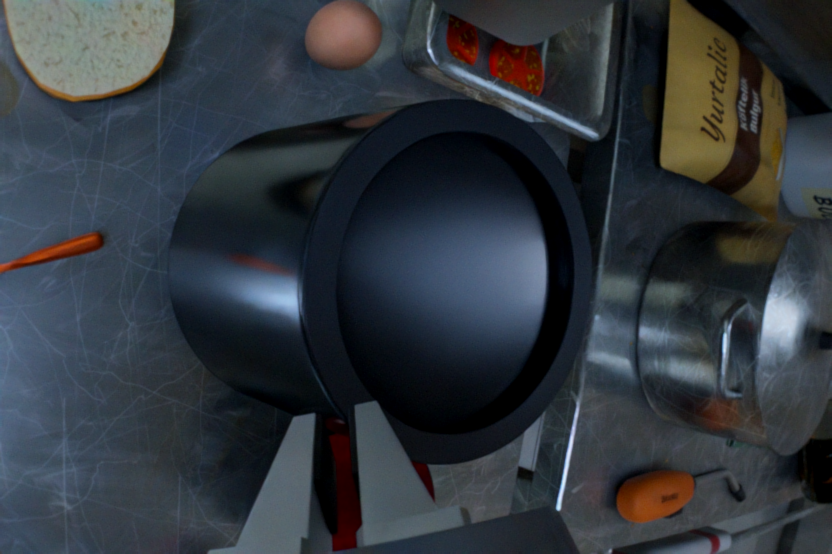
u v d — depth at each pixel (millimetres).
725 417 553
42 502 318
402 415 270
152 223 351
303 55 397
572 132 450
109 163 333
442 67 380
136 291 348
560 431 582
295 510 134
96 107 326
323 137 271
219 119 369
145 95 341
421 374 274
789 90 779
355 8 356
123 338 345
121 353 344
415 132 253
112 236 337
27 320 312
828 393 610
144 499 355
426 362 275
